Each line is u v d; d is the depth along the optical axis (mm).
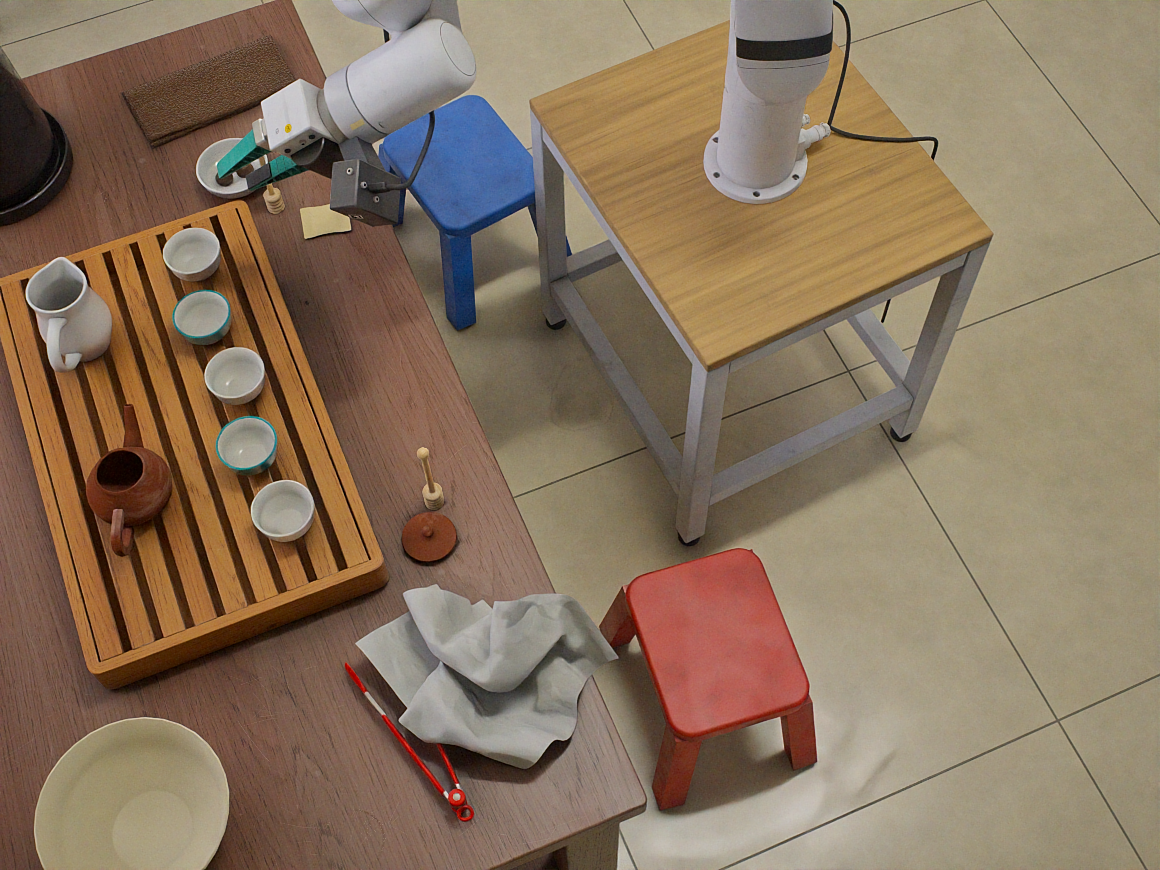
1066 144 2394
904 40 2512
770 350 1657
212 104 1756
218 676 1409
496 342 2214
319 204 1692
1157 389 2160
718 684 1723
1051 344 2201
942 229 1696
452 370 1578
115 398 1506
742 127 1632
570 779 1356
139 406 1500
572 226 2321
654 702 1932
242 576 1452
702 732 1696
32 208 1682
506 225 2323
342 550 1417
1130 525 2051
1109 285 2254
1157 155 2381
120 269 1586
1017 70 2475
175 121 1745
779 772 1883
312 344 1597
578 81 1815
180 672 1412
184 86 1771
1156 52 2493
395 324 1608
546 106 1795
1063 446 2114
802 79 1453
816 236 1692
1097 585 2006
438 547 1461
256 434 1466
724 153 1696
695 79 1814
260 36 1826
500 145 2134
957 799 1862
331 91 1343
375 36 2530
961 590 2005
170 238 1560
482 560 1467
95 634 1376
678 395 2164
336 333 1604
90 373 1521
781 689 1719
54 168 1706
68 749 1375
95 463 1468
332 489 1450
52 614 1443
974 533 2048
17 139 1625
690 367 2188
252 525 1431
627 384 2018
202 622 1382
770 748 1899
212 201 1697
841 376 2177
